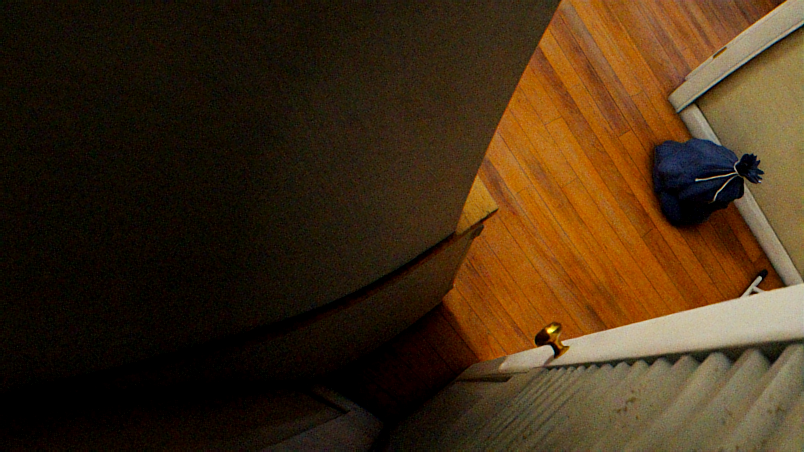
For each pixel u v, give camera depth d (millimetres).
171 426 406
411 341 980
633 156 1605
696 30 1912
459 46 167
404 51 152
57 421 359
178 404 458
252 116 151
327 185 204
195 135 151
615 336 350
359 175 211
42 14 115
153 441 371
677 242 1724
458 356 1073
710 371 206
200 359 346
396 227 313
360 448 549
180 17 120
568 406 273
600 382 273
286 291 305
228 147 160
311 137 169
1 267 190
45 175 154
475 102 223
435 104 195
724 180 1554
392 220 295
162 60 128
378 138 191
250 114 150
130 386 375
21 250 183
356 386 885
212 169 167
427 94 184
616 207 1534
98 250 194
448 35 158
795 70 1436
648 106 1674
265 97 146
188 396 489
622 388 251
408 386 961
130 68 128
